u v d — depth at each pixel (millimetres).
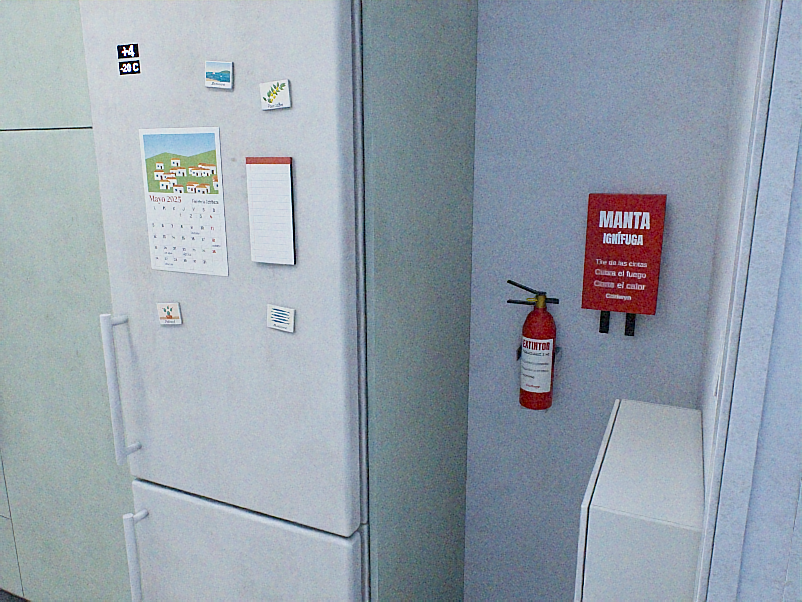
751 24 956
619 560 880
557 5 1463
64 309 1544
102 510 1648
